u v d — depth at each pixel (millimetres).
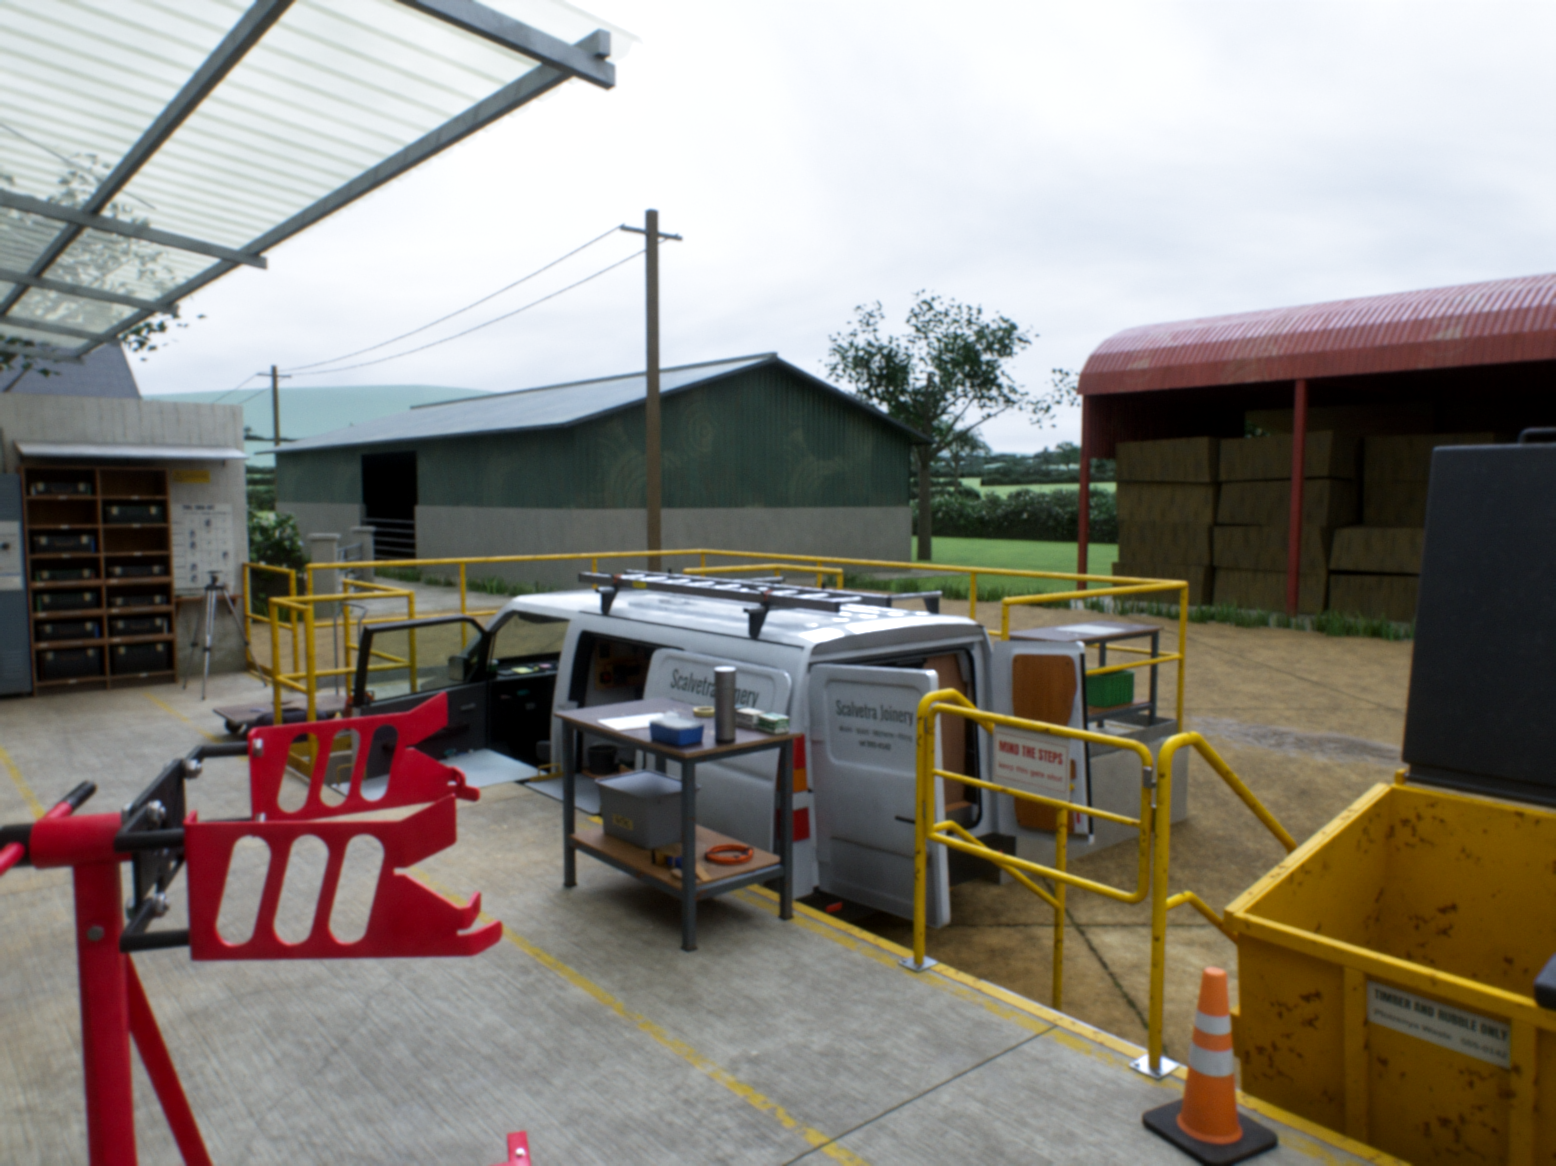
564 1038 3539
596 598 7136
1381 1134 3073
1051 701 5870
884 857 4910
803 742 5271
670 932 4399
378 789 6512
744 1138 2992
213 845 1770
